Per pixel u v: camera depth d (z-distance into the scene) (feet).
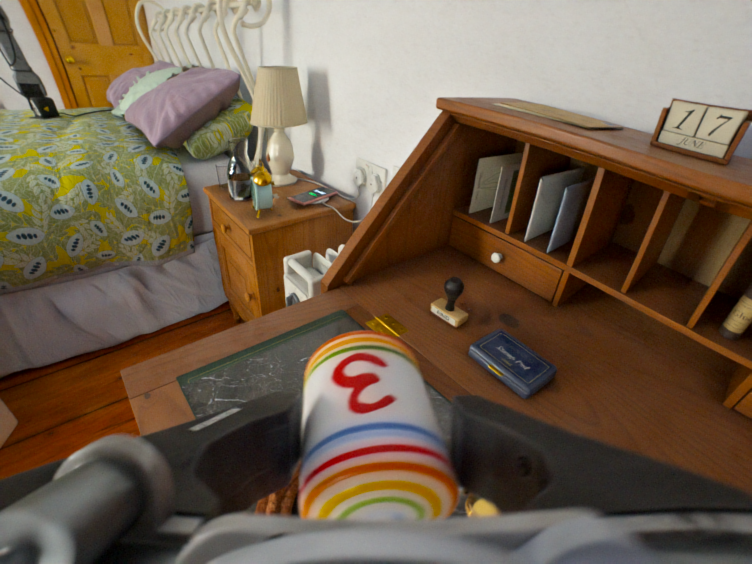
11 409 3.747
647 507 0.185
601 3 1.870
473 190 2.240
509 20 2.299
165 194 4.243
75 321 4.148
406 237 2.192
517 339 1.679
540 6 2.118
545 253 1.966
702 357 1.714
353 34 3.456
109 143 4.283
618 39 1.871
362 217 4.301
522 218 2.143
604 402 1.454
